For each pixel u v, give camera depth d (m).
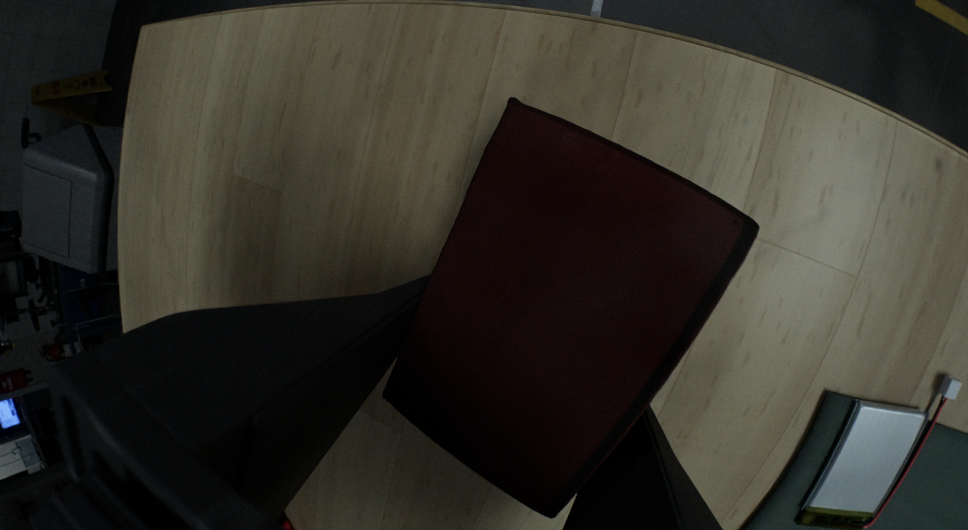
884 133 0.076
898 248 0.077
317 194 0.163
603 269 0.069
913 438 0.071
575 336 0.073
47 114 1.979
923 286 0.074
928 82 0.518
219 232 0.199
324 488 0.191
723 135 0.099
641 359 0.068
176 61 0.209
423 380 0.088
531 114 0.072
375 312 0.073
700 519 0.056
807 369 0.094
